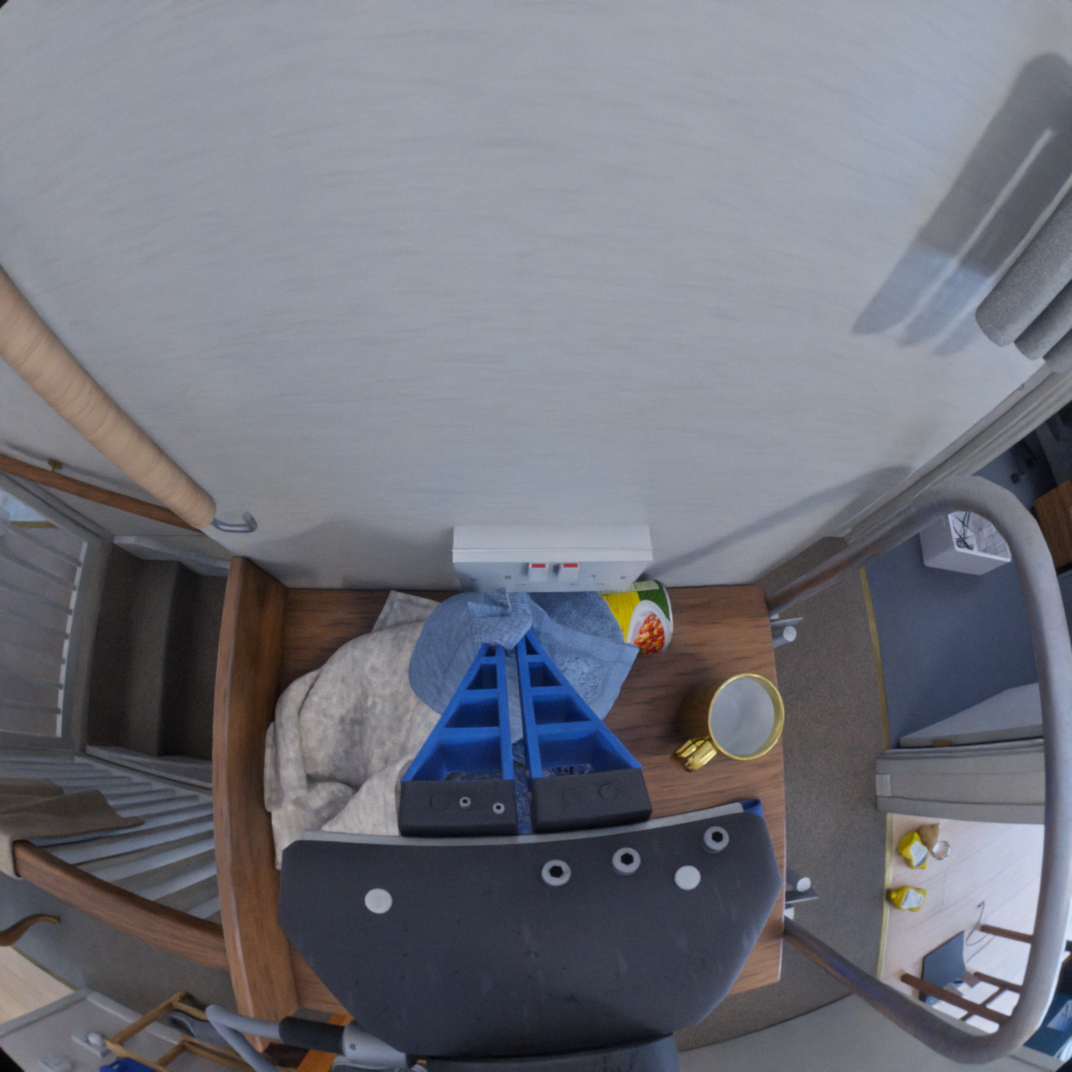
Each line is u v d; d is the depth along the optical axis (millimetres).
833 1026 789
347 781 419
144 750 1315
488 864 85
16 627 1219
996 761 787
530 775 111
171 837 700
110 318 135
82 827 489
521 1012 58
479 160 109
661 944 70
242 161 95
